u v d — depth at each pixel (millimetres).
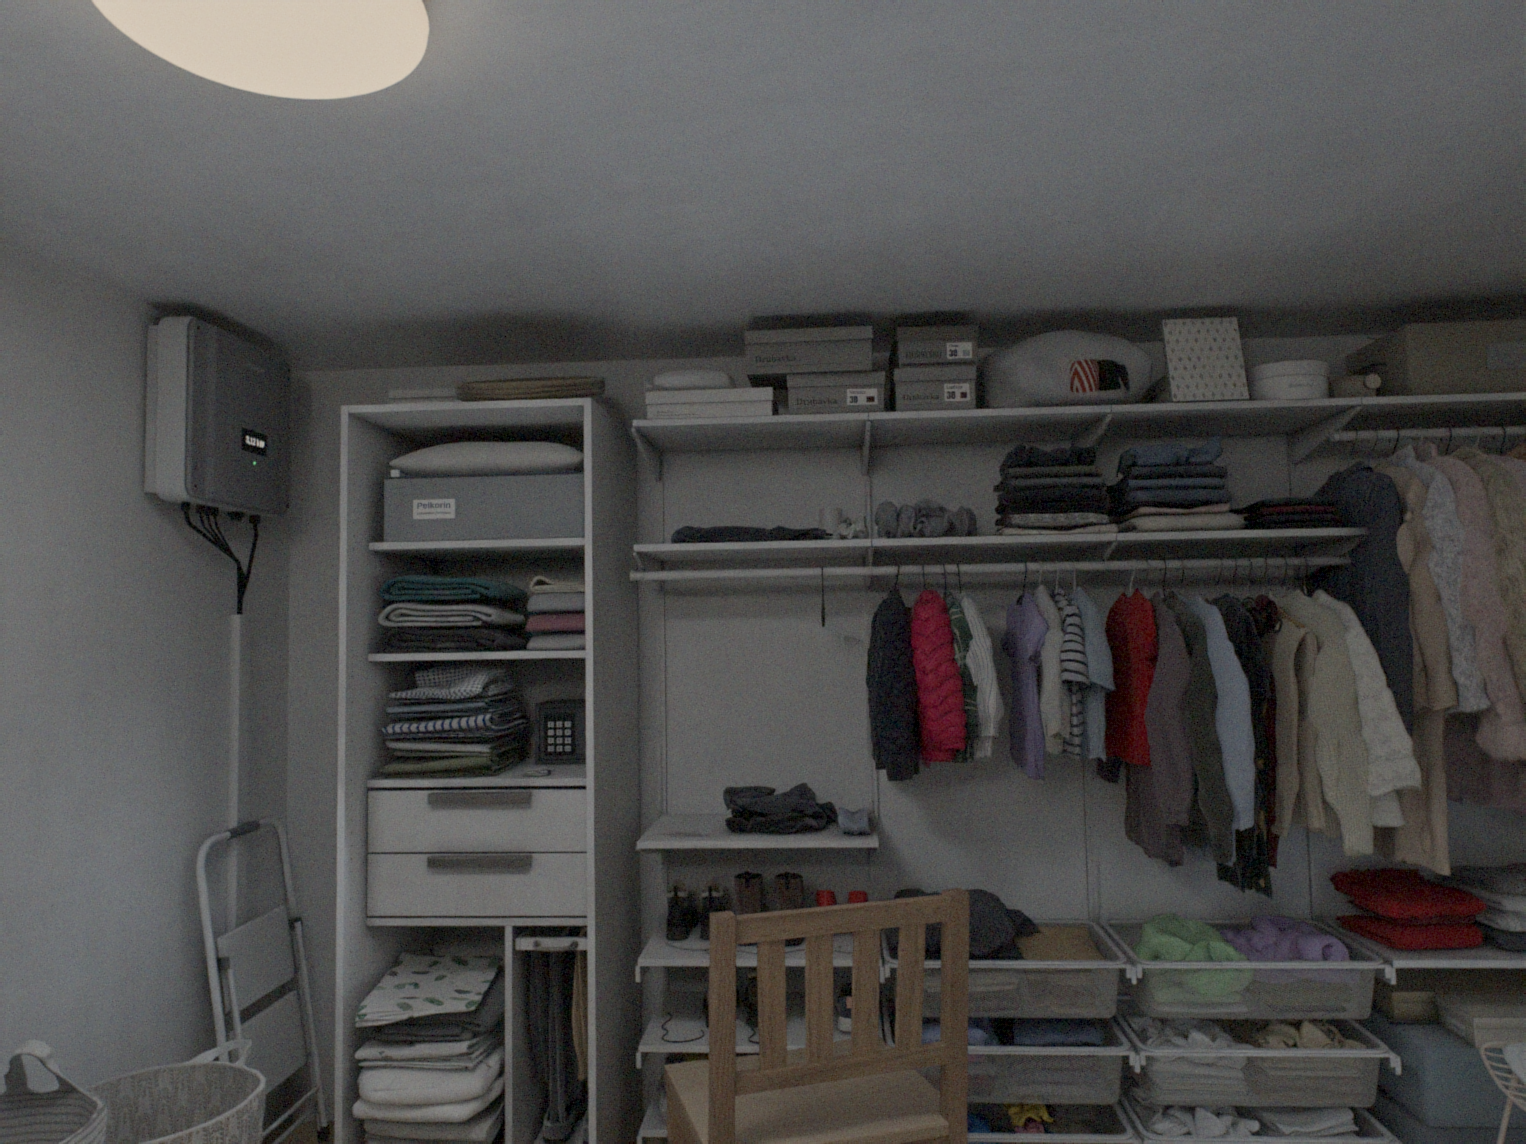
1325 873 2968
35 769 2183
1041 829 3025
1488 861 2942
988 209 2087
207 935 2628
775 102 1648
